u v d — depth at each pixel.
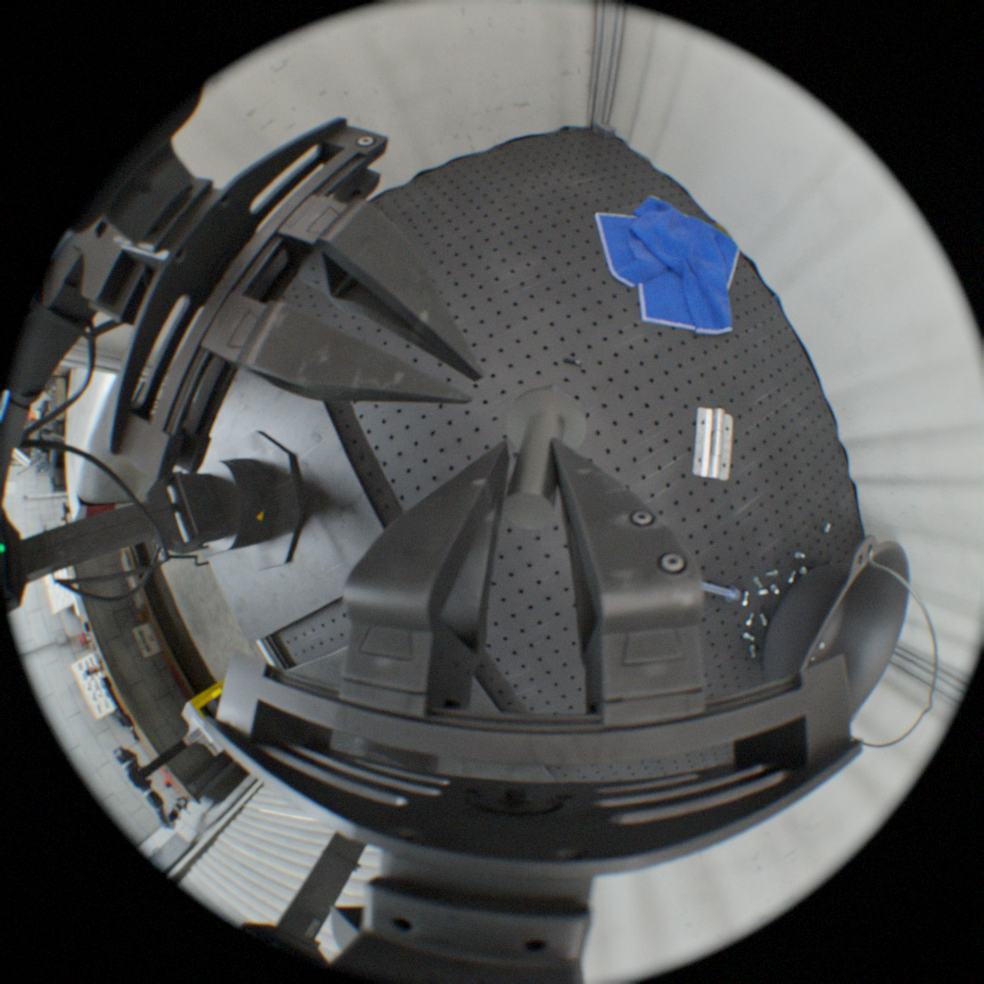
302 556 0.401
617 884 0.237
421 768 0.334
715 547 0.375
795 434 0.353
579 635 0.092
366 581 0.060
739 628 0.375
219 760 1.357
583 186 0.363
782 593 0.365
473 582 0.096
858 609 0.287
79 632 0.696
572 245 0.373
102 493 0.520
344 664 0.056
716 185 0.275
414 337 0.110
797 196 0.162
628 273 0.353
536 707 0.408
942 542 0.132
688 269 0.335
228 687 0.053
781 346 0.347
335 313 0.409
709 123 0.171
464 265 0.394
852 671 0.252
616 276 0.364
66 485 0.999
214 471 0.323
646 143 0.311
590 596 0.088
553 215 0.372
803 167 0.110
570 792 0.056
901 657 0.201
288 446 0.396
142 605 1.406
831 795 0.136
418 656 0.056
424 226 0.390
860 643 0.262
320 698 0.053
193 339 0.060
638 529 0.064
